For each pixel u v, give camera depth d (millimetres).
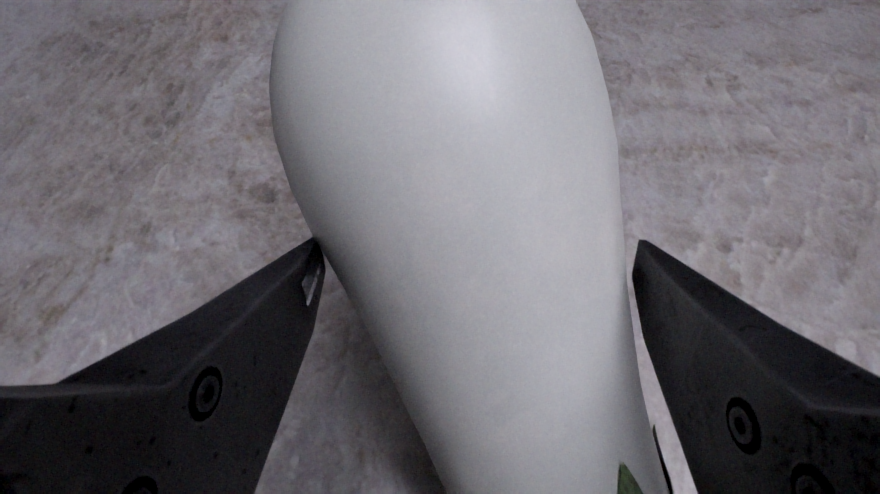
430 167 95
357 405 231
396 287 106
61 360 237
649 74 348
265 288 103
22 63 336
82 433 62
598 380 109
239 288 103
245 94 328
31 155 298
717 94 340
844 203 297
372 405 231
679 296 101
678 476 219
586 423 108
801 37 373
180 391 78
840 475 65
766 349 82
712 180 303
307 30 103
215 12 368
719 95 340
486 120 94
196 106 321
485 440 109
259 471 104
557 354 105
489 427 108
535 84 97
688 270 107
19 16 360
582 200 104
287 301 109
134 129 310
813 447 69
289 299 109
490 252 99
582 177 103
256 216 281
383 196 99
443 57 93
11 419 53
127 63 339
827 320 259
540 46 98
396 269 104
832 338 254
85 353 239
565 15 103
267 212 282
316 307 125
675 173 305
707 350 92
